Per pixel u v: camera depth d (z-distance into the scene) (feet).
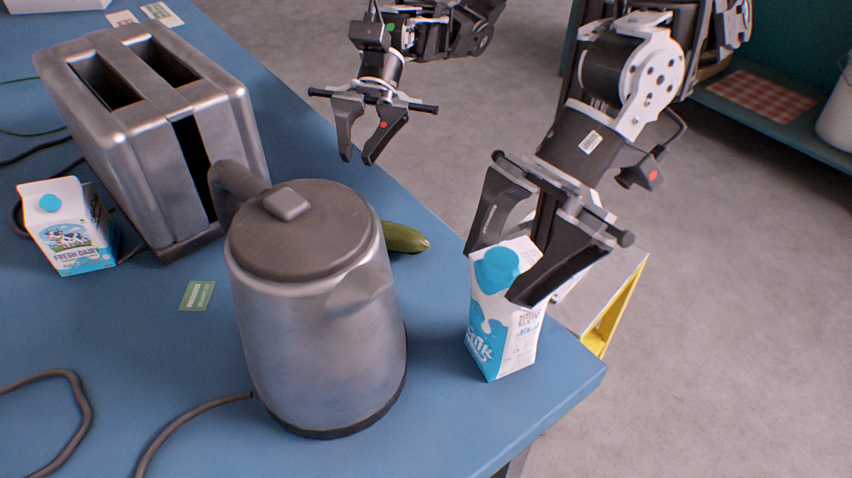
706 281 5.880
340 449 1.540
